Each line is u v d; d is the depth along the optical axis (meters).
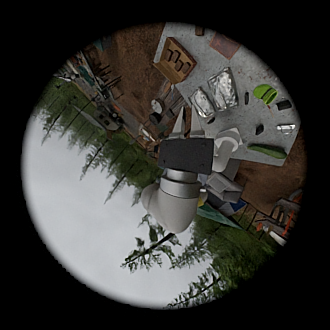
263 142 0.190
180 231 0.081
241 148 0.321
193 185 0.084
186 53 0.117
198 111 0.329
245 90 0.122
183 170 0.102
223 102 0.202
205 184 2.689
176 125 0.124
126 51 0.443
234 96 0.157
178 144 0.109
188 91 0.287
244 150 0.312
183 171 0.094
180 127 0.119
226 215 1.919
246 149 0.296
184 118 0.126
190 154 0.097
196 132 0.099
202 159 0.087
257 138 0.206
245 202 1.692
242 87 0.122
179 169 0.105
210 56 0.100
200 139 0.090
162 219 0.093
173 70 0.214
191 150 0.097
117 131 5.956
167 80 0.470
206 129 0.435
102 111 3.904
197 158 0.091
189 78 0.220
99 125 3.713
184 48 0.108
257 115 0.149
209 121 0.339
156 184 0.146
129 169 12.907
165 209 0.092
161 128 2.283
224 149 0.293
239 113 0.204
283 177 0.409
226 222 1.753
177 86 0.294
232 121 0.259
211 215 2.091
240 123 0.233
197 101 0.280
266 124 0.138
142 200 0.125
